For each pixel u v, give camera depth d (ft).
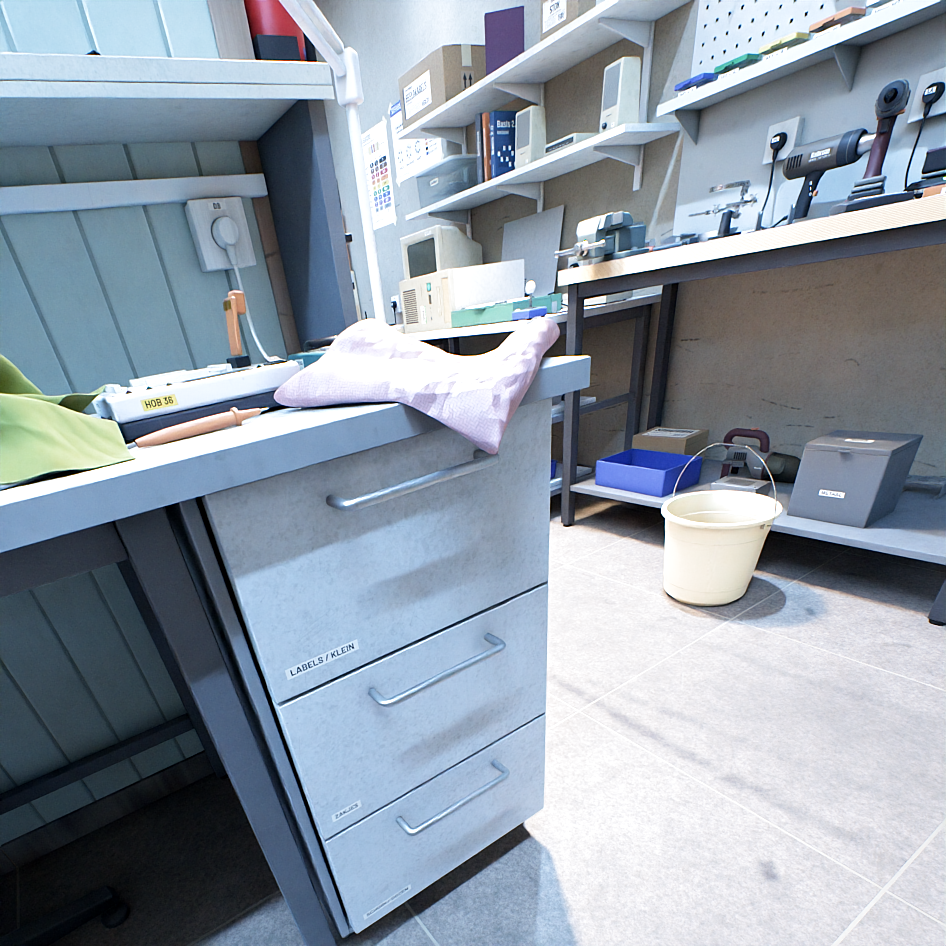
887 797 3.095
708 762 3.505
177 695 3.745
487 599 2.084
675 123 5.845
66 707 3.383
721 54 5.325
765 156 5.277
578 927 2.736
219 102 2.199
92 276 2.598
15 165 2.318
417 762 2.274
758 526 4.505
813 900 2.674
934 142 4.452
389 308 11.364
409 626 1.930
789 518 5.110
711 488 5.658
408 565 1.814
